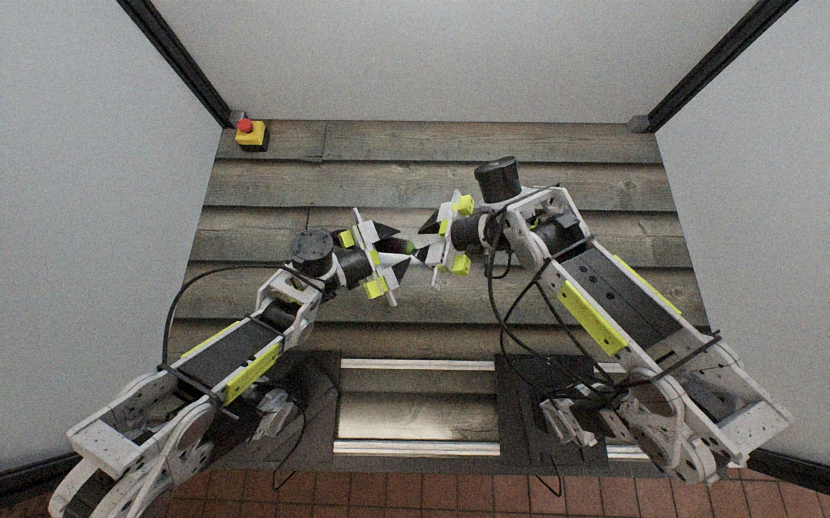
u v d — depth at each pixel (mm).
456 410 689
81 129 542
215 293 775
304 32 692
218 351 376
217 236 825
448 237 498
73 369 534
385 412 688
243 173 887
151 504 295
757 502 1256
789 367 588
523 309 760
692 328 289
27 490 441
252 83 824
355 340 738
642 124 895
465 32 686
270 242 819
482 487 1275
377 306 763
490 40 702
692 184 798
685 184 819
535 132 930
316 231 469
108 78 588
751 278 656
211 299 770
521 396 664
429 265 513
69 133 523
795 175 583
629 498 1262
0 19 434
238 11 651
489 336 740
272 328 433
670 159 868
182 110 775
